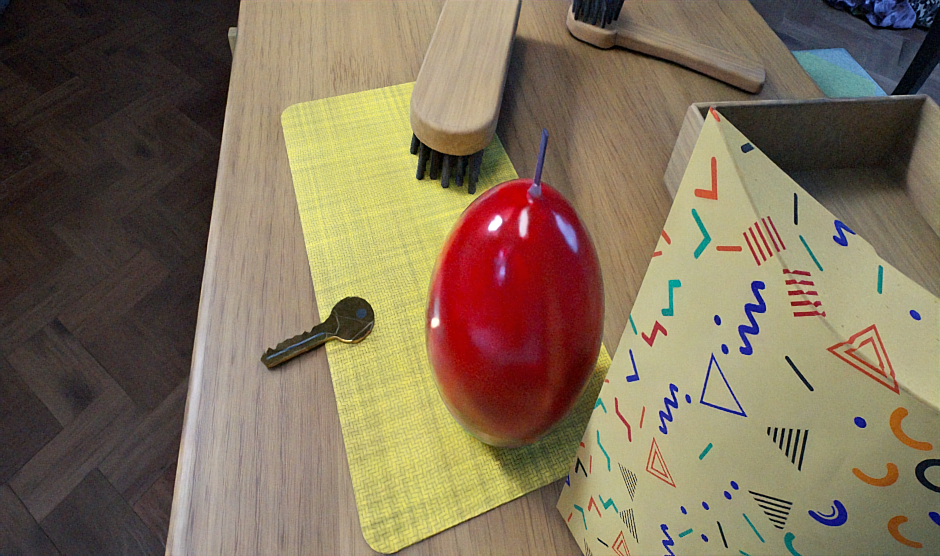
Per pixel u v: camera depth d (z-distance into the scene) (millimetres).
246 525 214
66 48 1862
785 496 121
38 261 1373
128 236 1439
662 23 454
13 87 1730
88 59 1838
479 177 332
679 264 130
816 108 325
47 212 1462
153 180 1556
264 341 260
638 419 158
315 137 340
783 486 120
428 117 296
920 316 103
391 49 402
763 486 124
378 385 250
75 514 1056
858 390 99
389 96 369
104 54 1860
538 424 198
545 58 412
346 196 314
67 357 1236
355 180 322
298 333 263
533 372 182
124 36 1926
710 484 137
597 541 197
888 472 102
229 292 273
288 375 251
